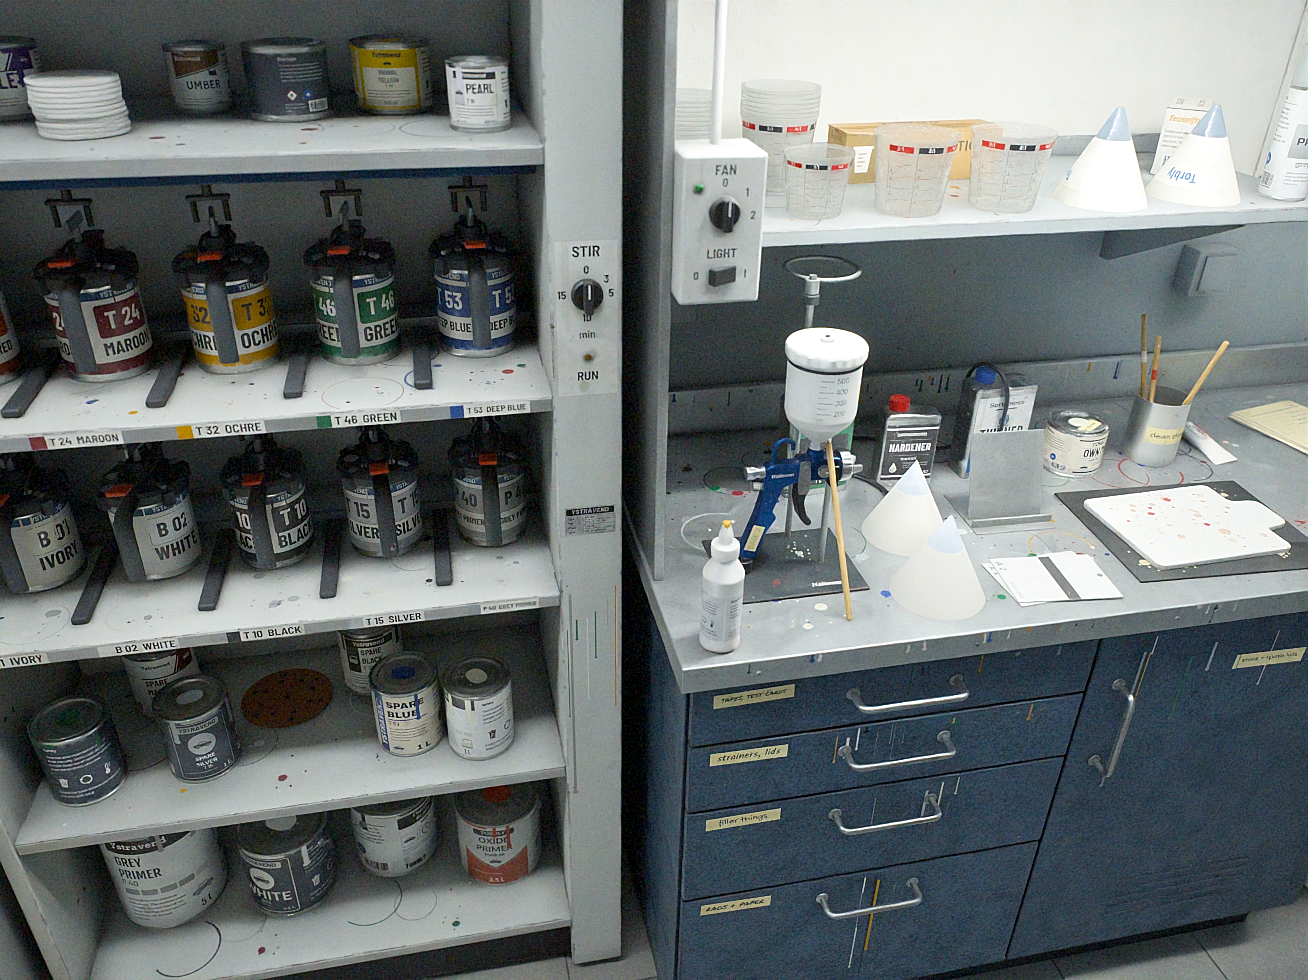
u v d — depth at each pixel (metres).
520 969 1.902
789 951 1.641
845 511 1.599
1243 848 1.772
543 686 1.802
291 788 1.588
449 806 2.042
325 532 1.594
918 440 1.631
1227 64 1.717
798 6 1.526
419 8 1.400
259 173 1.196
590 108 1.142
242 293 1.306
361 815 1.824
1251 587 1.441
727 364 1.799
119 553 1.534
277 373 1.355
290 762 1.635
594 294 1.242
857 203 1.424
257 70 1.208
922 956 1.728
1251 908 1.877
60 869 1.639
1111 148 1.406
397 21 1.402
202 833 1.770
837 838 1.525
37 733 1.494
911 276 1.789
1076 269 1.852
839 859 1.551
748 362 1.805
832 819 1.501
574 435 1.342
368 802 1.587
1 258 1.445
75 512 1.631
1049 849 1.653
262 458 1.460
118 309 1.291
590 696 1.572
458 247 1.352
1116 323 1.929
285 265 1.532
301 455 1.527
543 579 1.496
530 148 1.151
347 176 1.218
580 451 1.356
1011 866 1.654
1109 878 1.731
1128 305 1.915
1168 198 1.467
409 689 1.593
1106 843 1.678
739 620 1.281
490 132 1.203
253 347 1.344
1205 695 1.541
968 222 1.354
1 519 1.343
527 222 1.435
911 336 1.849
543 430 1.487
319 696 1.764
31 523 1.397
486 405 1.296
